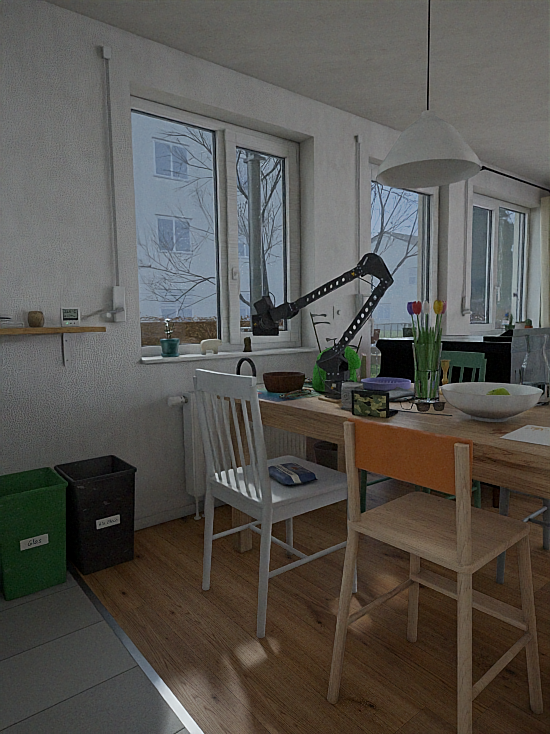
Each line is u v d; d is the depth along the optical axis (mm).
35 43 2052
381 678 1434
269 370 2961
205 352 2704
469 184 4192
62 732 1263
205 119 2723
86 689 1412
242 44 2411
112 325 2340
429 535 1205
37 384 2150
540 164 4408
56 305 2176
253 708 1331
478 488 2434
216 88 2601
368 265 1775
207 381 1740
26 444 2139
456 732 1243
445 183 1890
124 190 2331
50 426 2196
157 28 2268
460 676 1059
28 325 2111
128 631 1671
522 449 1162
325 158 3127
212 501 1900
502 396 1368
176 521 2583
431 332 1805
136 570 2081
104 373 2332
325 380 1917
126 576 2033
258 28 2281
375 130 3403
